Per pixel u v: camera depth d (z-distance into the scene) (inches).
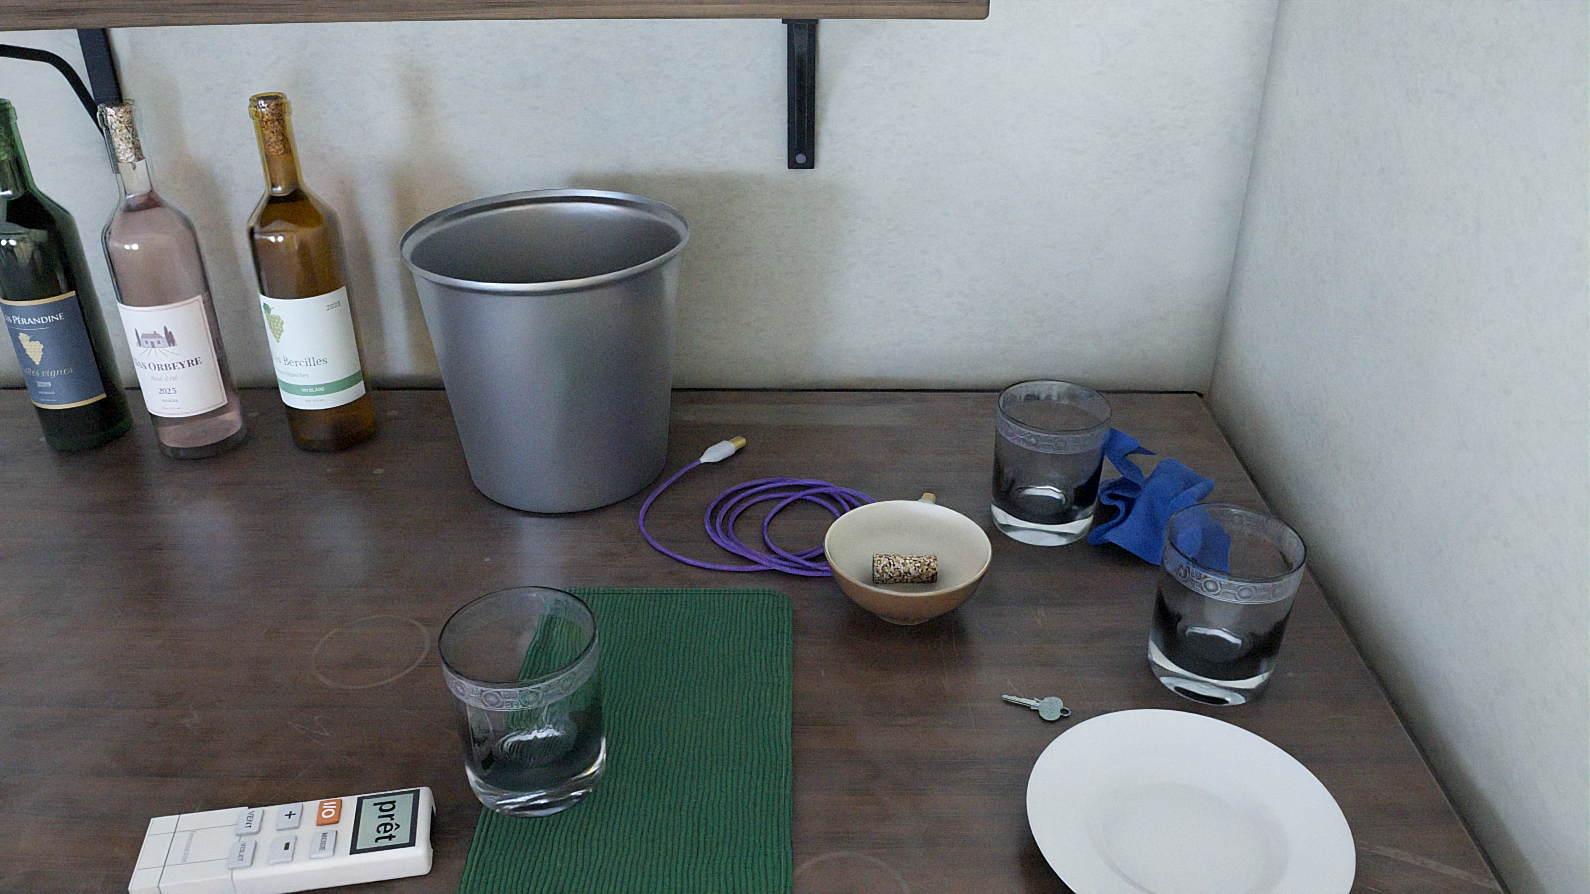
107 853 24.92
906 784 26.97
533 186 42.31
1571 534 23.73
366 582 33.76
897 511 33.92
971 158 41.71
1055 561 34.75
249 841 24.21
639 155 41.75
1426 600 29.55
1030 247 43.30
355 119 41.15
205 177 42.17
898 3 29.12
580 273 40.40
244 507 37.25
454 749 27.89
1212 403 45.72
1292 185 38.02
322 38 39.79
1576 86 23.46
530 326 32.96
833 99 40.74
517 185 42.30
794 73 40.02
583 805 26.18
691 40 39.81
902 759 27.67
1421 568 29.83
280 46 39.92
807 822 25.97
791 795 26.48
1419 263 29.96
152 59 40.11
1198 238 43.06
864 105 40.84
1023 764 27.51
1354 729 28.43
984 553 32.06
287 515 36.85
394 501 37.60
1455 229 28.22
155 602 32.83
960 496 37.92
